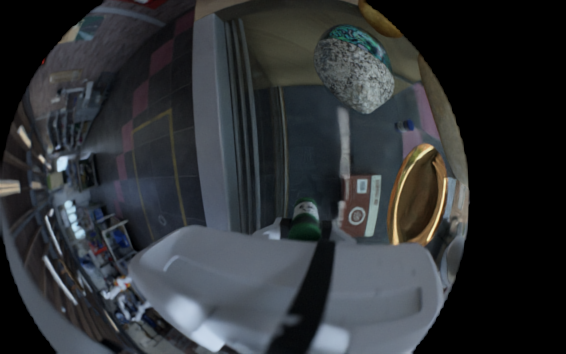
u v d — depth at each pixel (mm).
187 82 1142
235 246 87
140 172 1928
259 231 113
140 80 1419
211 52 138
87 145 3868
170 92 1267
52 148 2367
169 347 3444
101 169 3076
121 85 1682
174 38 974
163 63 1170
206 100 169
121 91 1716
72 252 4176
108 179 2869
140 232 2601
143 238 2621
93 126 2970
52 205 3041
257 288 57
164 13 625
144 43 1162
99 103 2033
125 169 2176
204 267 74
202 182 213
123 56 1265
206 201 221
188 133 1325
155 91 1353
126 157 2052
